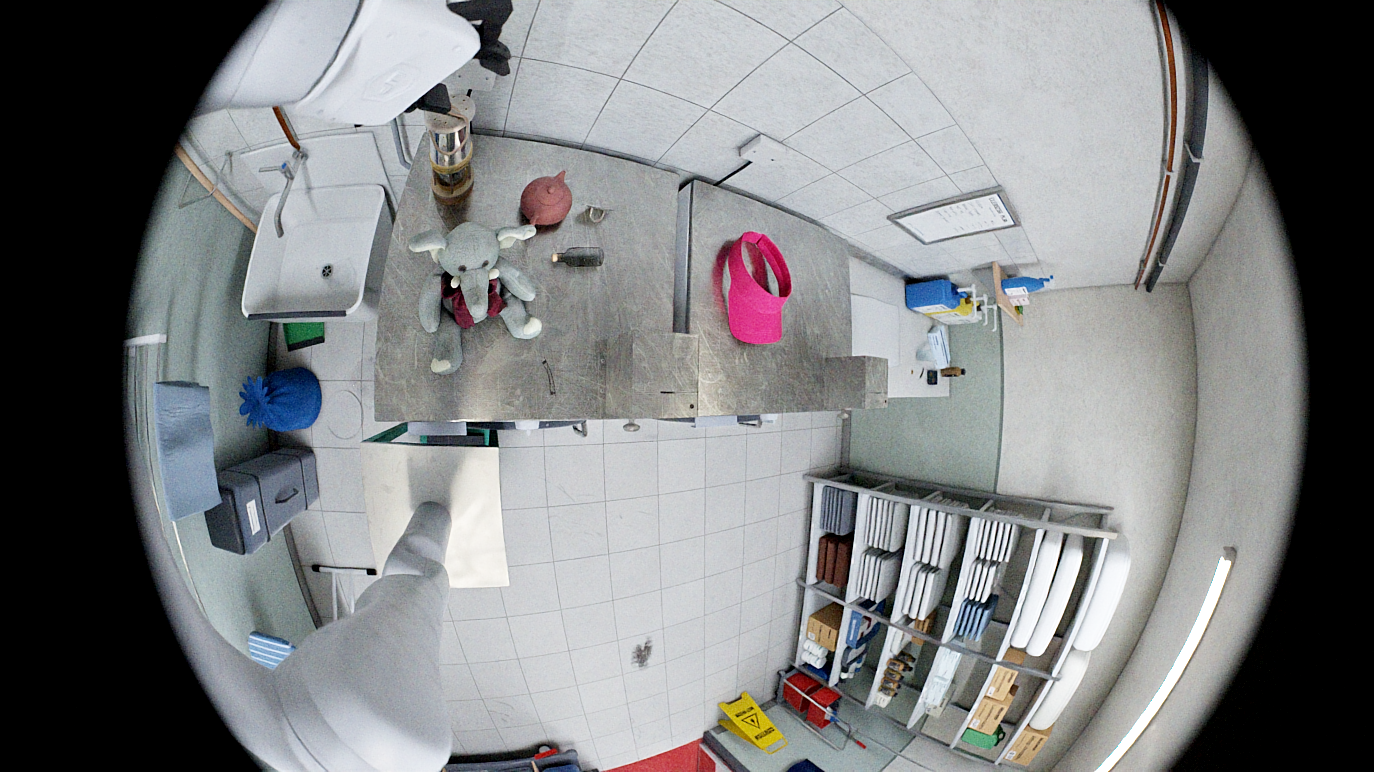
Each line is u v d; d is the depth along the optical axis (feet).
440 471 2.037
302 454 2.745
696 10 1.179
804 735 6.697
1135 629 2.430
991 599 5.009
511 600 4.854
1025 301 4.435
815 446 8.699
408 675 0.321
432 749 0.225
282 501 1.943
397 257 1.575
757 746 5.996
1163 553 2.434
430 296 1.532
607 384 2.354
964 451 6.520
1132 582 2.887
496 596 4.718
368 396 3.724
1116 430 3.775
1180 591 1.457
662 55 1.523
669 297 2.640
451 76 1.284
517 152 1.941
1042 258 3.700
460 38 0.342
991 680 4.059
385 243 2.544
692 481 6.802
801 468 8.440
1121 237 2.300
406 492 1.880
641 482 6.230
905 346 5.599
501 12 0.368
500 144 1.864
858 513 7.113
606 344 2.386
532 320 1.954
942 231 3.591
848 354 3.827
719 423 3.190
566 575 5.426
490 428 2.619
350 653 0.236
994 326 5.960
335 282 2.335
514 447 5.041
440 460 2.040
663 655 6.416
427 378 1.741
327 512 3.175
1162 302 2.806
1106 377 3.981
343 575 3.185
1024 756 2.643
